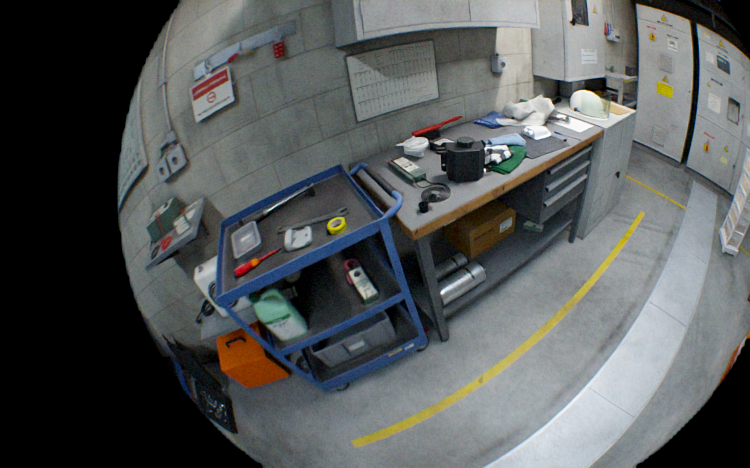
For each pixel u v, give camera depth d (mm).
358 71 1026
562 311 1364
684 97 2015
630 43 2496
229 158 817
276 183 1005
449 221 864
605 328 1197
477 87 1441
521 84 1630
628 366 939
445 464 674
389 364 1190
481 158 938
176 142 595
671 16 1580
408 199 919
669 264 1426
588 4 1281
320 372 945
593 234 1840
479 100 1489
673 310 1114
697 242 1495
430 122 1365
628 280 1431
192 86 565
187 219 576
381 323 1034
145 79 272
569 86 1786
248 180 911
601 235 1817
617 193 1987
